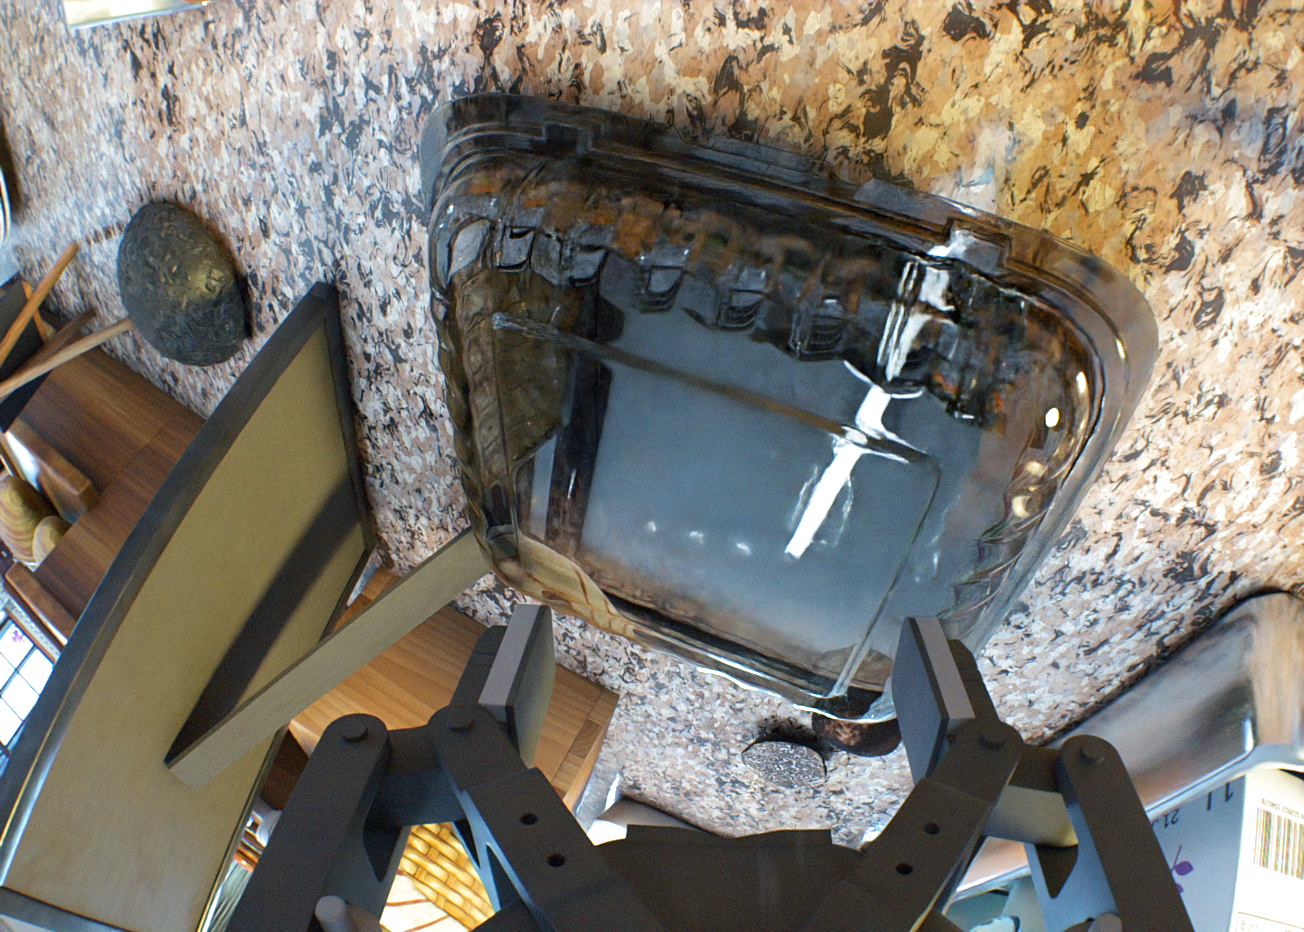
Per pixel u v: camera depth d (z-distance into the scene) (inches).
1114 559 10.67
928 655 6.01
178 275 13.72
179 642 11.27
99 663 8.82
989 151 7.71
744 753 18.13
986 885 13.54
